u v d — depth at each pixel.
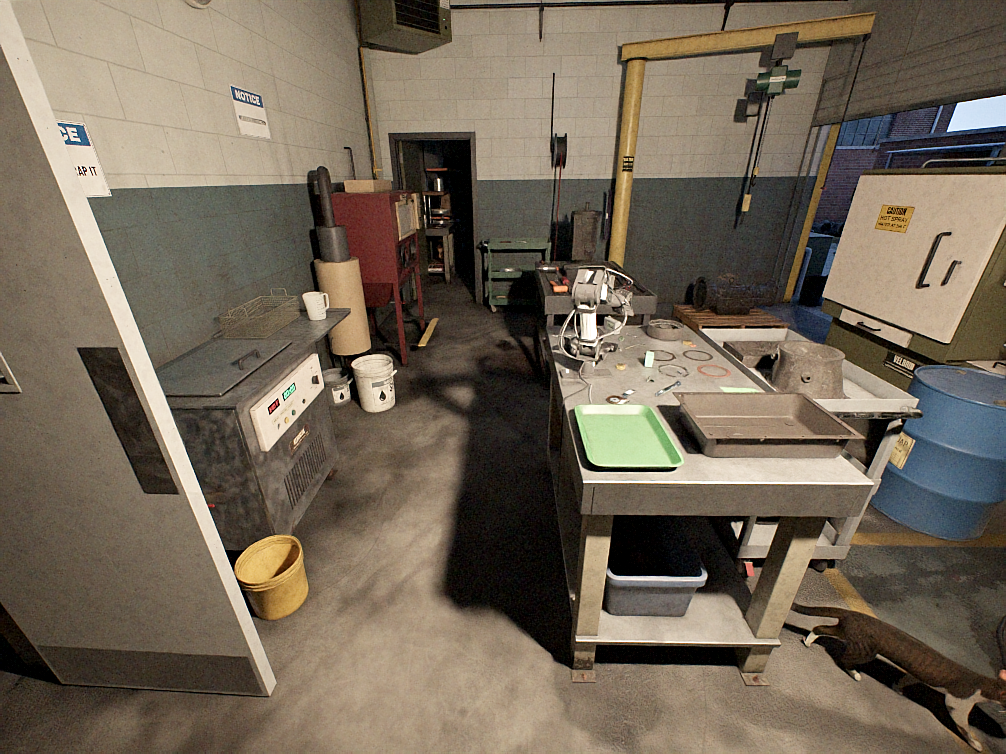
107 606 1.304
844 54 4.538
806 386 1.606
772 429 1.327
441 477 2.546
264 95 2.779
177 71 2.053
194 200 2.163
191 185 2.143
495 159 5.290
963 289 2.387
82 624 1.351
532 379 3.768
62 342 0.919
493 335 4.832
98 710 1.442
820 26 3.872
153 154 1.915
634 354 1.902
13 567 1.251
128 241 1.789
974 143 7.033
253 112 2.653
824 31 3.874
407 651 1.611
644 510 1.149
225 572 1.235
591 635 1.452
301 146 3.271
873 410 1.517
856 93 4.402
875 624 1.407
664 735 1.360
